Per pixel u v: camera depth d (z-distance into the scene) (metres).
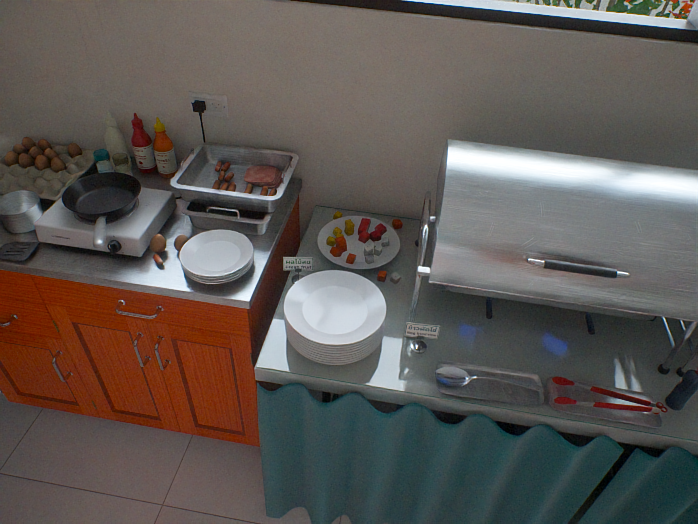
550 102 1.464
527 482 1.373
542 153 1.261
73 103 1.718
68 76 1.656
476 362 1.341
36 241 1.459
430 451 1.301
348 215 1.782
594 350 1.392
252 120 1.653
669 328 1.466
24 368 1.765
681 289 1.146
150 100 1.665
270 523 1.741
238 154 1.651
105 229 1.306
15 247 1.426
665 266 1.134
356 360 1.288
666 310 1.182
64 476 1.822
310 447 1.403
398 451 1.409
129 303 1.433
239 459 1.901
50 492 1.779
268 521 1.745
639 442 1.234
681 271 1.132
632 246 1.135
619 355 1.383
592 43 1.348
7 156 1.681
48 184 1.648
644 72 1.374
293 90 1.565
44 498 1.763
